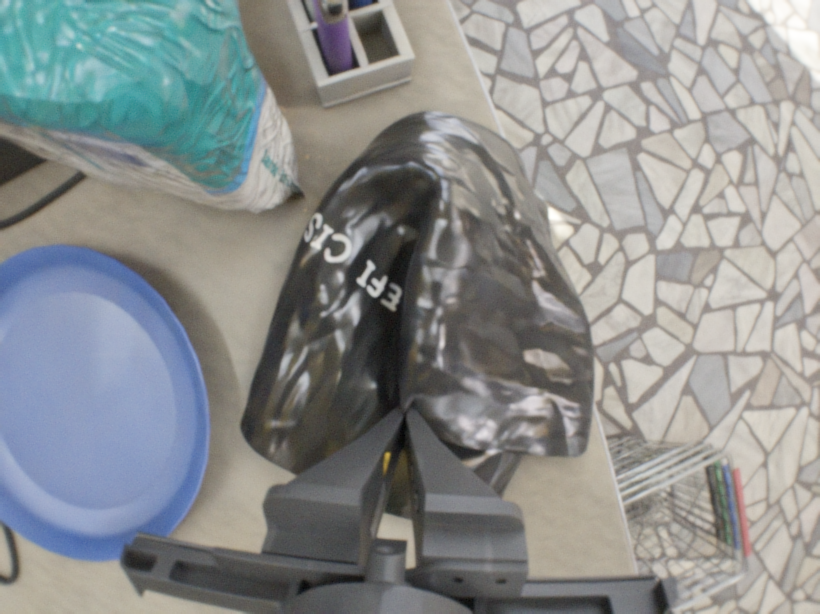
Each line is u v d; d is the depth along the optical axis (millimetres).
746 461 1218
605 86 1165
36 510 230
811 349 1223
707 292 1195
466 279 199
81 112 80
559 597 131
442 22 245
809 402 1229
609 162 1170
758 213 1200
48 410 233
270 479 246
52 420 234
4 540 238
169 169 121
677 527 1210
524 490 254
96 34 78
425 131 215
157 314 232
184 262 241
